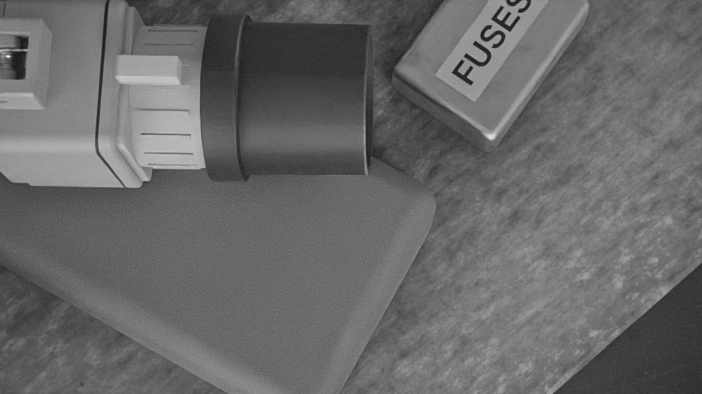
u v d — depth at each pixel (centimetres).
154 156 45.8
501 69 52.6
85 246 48.5
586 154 53.7
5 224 48.6
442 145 53.8
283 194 49.1
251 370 47.7
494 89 52.4
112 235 48.6
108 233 48.6
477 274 52.6
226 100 44.4
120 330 50.2
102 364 51.8
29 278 50.4
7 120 44.6
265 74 44.7
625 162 53.7
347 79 44.5
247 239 48.7
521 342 52.1
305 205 49.0
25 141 44.5
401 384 51.7
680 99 54.2
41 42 44.0
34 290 52.4
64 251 48.4
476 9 53.1
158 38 45.7
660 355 132.6
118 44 45.0
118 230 48.6
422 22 54.9
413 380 51.7
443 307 52.3
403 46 54.6
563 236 53.0
